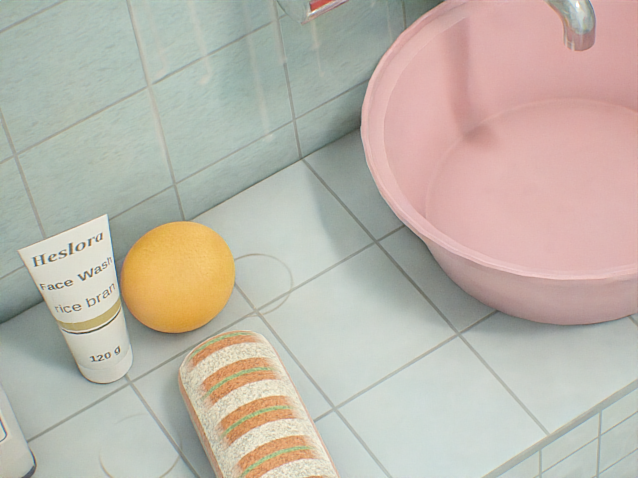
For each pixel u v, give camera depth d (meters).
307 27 1.242
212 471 1.161
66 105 1.158
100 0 1.115
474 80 1.308
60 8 1.101
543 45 1.309
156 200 1.270
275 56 1.243
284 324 1.232
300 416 1.111
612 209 1.263
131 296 1.194
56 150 1.180
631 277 1.107
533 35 1.303
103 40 1.139
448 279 1.244
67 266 1.129
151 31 1.158
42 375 1.225
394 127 1.239
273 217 1.296
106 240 1.134
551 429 1.156
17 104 1.133
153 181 1.255
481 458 1.147
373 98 1.230
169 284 1.181
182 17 1.166
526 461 1.183
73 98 1.157
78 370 1.224
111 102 1.180
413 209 1.166
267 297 1.249
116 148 1.211
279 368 1.139
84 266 1.135
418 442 1.160
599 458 1.246
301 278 1.257
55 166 1.189
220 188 1.303
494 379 1.186
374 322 1.226
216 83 1.226
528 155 1.303
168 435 1.183
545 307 1.178
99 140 1.197
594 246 1.243
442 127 1.303
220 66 1.217
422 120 1.280
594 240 1.247
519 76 1.321
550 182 1.285
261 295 1.251
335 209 1.295
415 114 1.271
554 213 1.266
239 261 1.273
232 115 1.258
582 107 1.329
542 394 1.174
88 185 1.219
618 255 1.236
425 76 1.273
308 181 1.315
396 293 1.240
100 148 1.202
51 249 1.117
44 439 1.190
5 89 1.118
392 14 1.286
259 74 1.246
